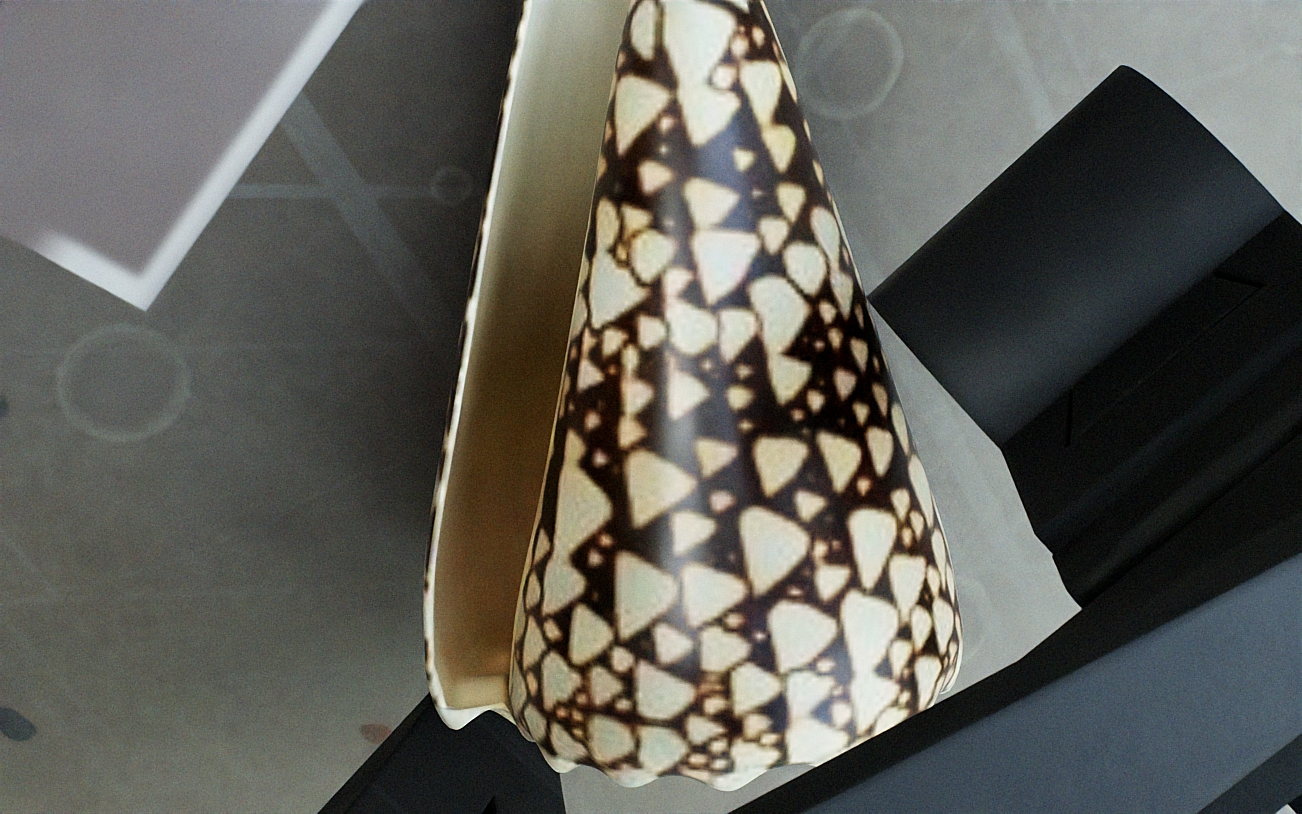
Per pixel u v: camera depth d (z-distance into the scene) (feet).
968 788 0.251
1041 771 0.250
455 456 0.592
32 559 0.628
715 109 0.551
